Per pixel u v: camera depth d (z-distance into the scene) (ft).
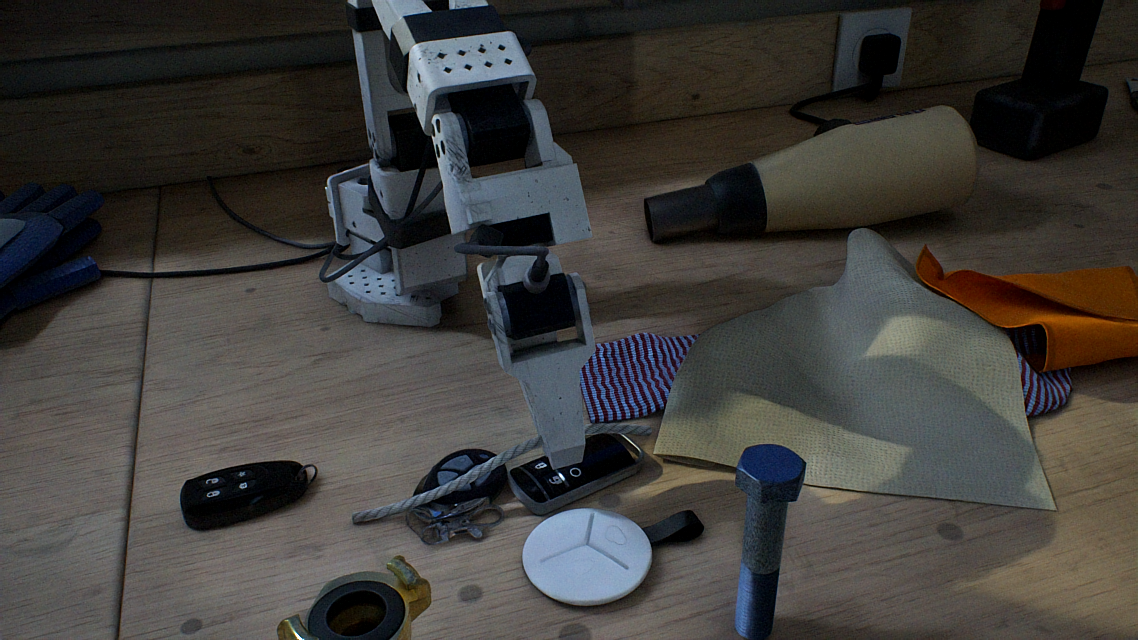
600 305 2.146
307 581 1.437
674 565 1.453
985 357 1.807
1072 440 1.700
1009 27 3.491
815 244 2.395
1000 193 2.652
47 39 2.521
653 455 1.682
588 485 1.579
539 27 3.007
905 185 2.325
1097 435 1.711
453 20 1.514
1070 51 2.806
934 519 1.531
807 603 1.384
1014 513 1.540
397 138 1.847
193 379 1.913
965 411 1.749
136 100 2.662
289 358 1.975
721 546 1.486
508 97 1.462
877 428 1.733
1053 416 1.762
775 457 1.206
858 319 1.949
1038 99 2.819
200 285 2.258
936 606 1.375
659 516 1.547
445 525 1.505
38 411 1.827
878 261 2.017
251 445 1.725
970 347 1.817
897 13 3.276
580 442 1.456
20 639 1.350
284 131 2.832
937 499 1.572
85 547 1.507
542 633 1.344
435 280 2.017
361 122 2.893
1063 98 2.827
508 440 1.726
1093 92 2.886
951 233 2.437
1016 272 2.250
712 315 2.100
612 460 1.617
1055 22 2.796
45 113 2.604
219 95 2.726
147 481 1.643
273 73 2.746
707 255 2.352
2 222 2.203
